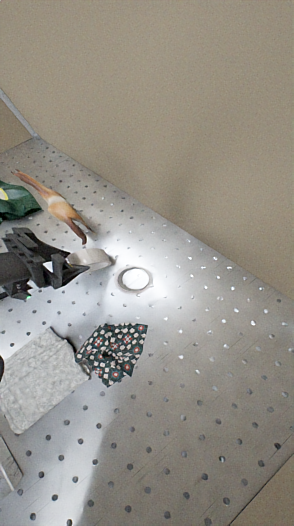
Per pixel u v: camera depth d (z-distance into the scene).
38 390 0.250
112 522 0.205
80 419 0.246
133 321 0.291
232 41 0.086
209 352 0.265
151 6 0.096
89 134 0.277
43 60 0.199
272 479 0.208
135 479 0.218
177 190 0.239
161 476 0.217
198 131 0.141
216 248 0.317
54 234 0.373
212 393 0.246
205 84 0.110
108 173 0.370
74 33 0.142
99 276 0.327
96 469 0.224
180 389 0.250
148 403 0.247
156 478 0.217
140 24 0.106
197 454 0.223
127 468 0.222
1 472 0.217
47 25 0.154
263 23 0.075
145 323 0.289
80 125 0.272
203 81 0.109
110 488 0.217
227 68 0.096
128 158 0.257
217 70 0.100
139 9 0.100
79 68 0.171
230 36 0.085
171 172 0.214
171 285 0.310
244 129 0.116
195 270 0.317
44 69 0.212
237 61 0.091
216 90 0.108
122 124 0.199
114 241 0.355
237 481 0.211
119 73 0.145
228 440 0.225
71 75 0.188
